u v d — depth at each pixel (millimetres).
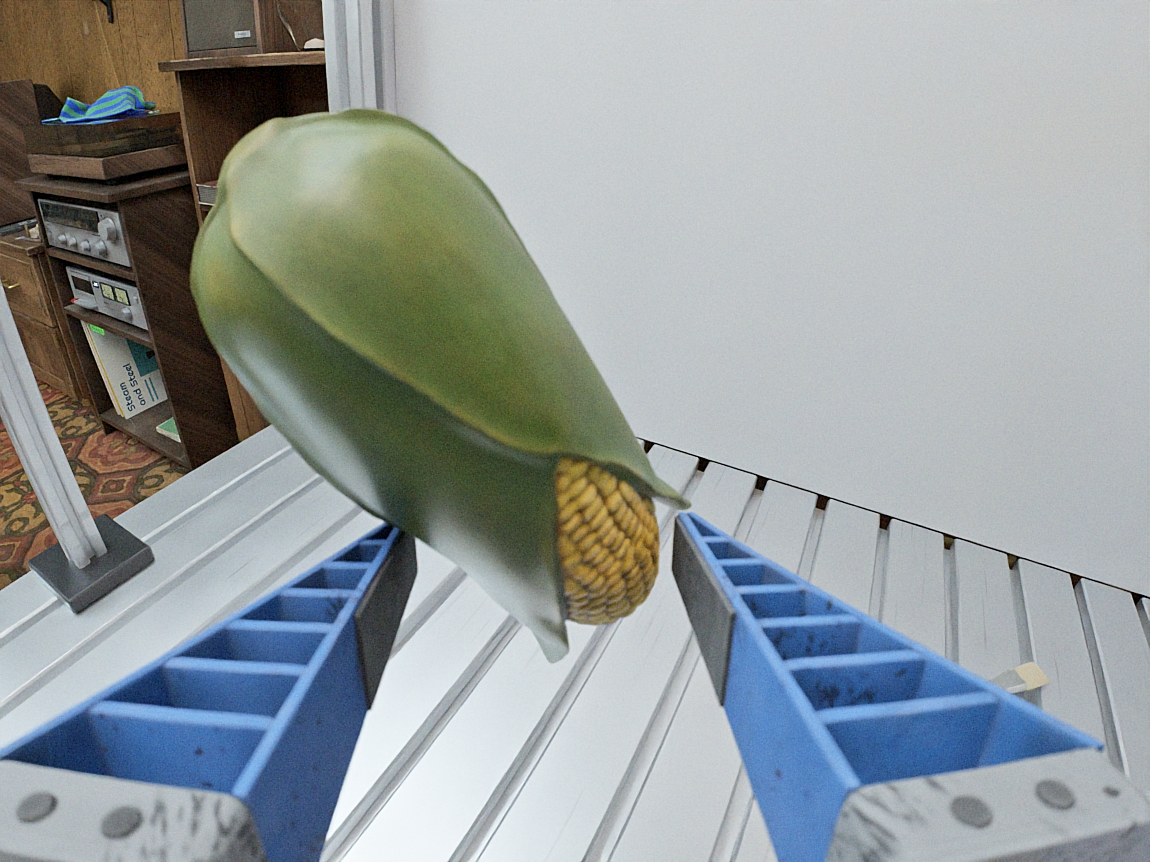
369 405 97
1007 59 289
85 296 1506
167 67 1124
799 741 77
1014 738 75
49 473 308
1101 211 298
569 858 237
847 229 372
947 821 57
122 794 59
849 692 89
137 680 81
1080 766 61
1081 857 53
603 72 396
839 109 342
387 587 125
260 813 64
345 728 97
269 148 91
